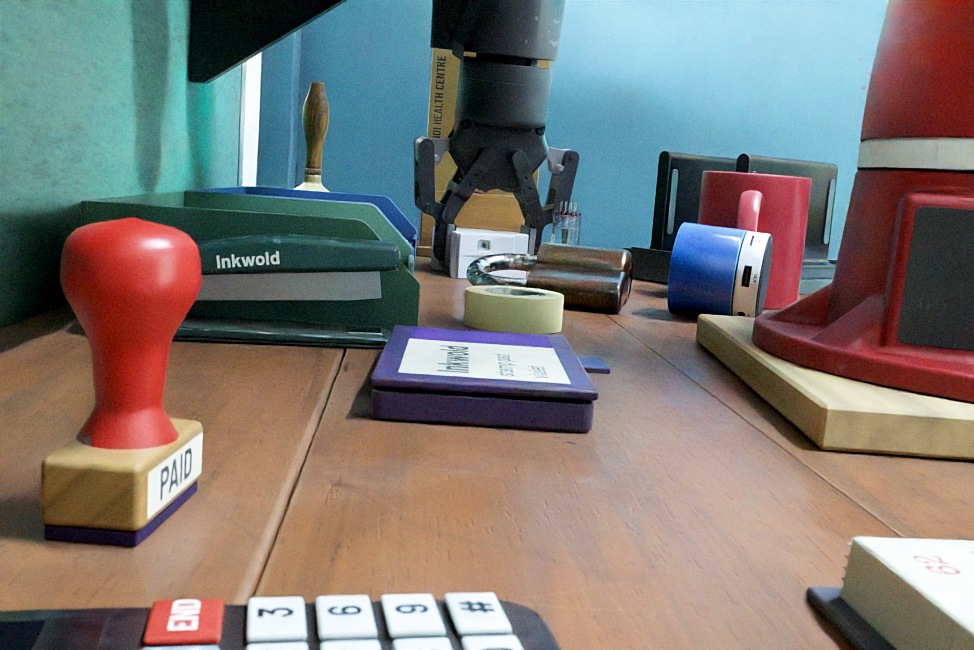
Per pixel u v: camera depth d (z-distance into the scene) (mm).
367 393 367
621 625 189
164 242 212
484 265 693
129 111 682
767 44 1187
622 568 217
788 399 369
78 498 207
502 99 774
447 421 329
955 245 372
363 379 391
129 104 681
